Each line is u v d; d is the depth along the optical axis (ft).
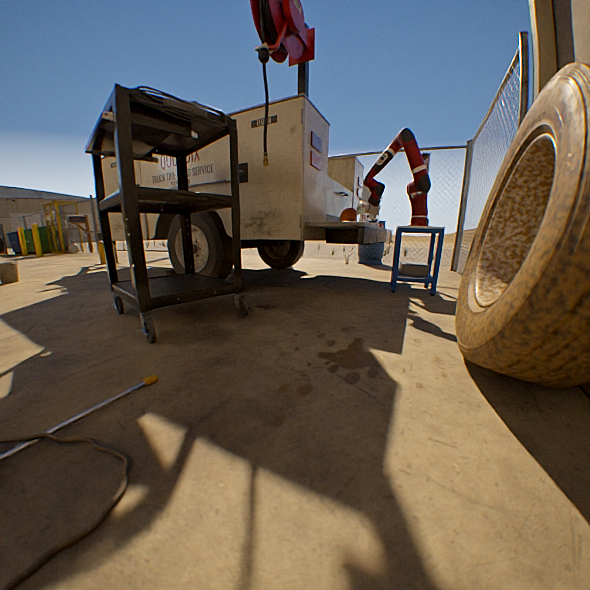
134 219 3.211
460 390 2.541
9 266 8.636
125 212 3.118
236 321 4.639
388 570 1.084
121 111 2.793
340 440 1.931
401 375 2.854
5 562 0.937
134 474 1.584
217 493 1.492
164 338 3.838
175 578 1.039
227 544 1.210
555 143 1.805
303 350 3.490
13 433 1.805
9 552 0.990
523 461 1.635
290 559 1.148
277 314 5.066
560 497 1.323
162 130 3.350
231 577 1.063
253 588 1.022
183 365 3.045
